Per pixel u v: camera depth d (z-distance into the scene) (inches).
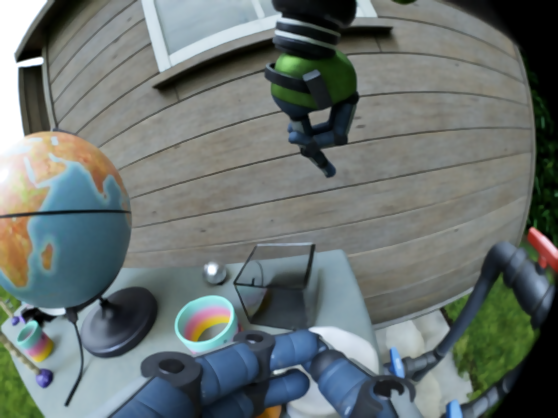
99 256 6.80
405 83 13.02
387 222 19.63
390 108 14.77
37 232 4.44
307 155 8.89
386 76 13.48
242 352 2.09
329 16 3.41
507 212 11.22
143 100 20.41
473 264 17.08
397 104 14.32
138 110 21.06
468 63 7.48
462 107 10.86
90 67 19.46
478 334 10.48
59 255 5.12
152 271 16.20
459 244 17.17
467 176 13.78
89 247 6.25
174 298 12.06
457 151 13.35
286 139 19.01
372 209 19.59
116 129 22.75
